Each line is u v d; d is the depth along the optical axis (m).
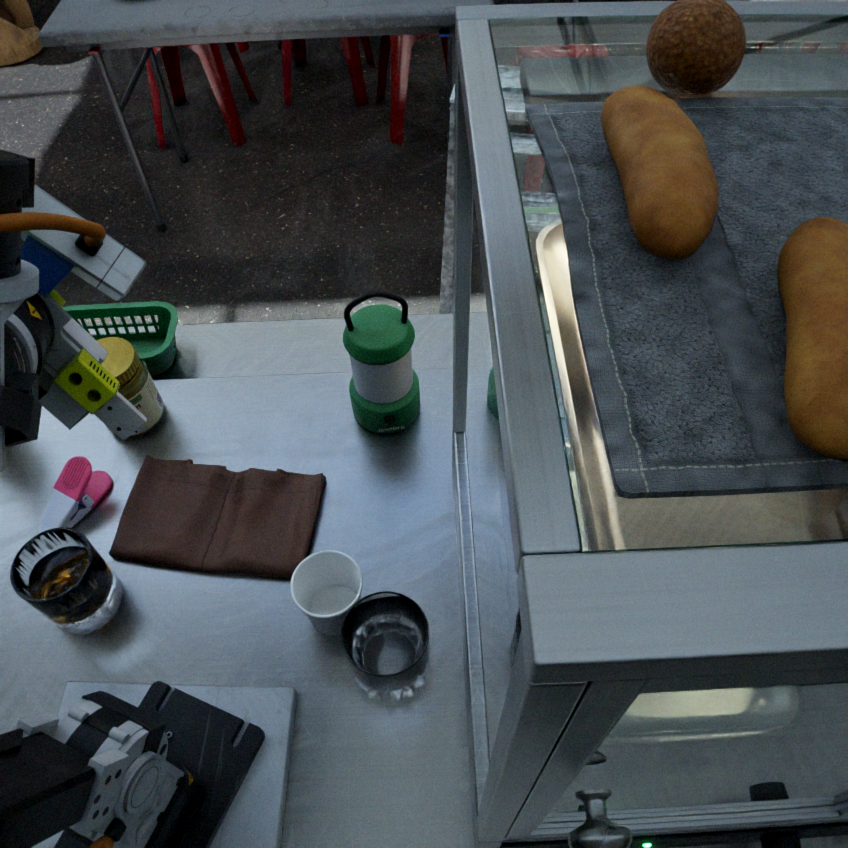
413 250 2.409
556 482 0.245
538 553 0.232
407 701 0.729
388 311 0.835
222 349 1.066
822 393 0.227
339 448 0.914
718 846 0.642
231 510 0.858
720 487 0.238
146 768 0.531
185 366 1.049
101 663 0.759
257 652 0.763
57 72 3.221
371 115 2.903
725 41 0.350
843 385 0.224
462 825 0.661
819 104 0.373
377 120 2.880
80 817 0.472
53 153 2.829
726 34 0.349
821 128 0.359
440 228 2.472
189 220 2.542
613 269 0.301
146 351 1.064
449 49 2.314
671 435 0.251
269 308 2.269
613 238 0.312
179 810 0.609
